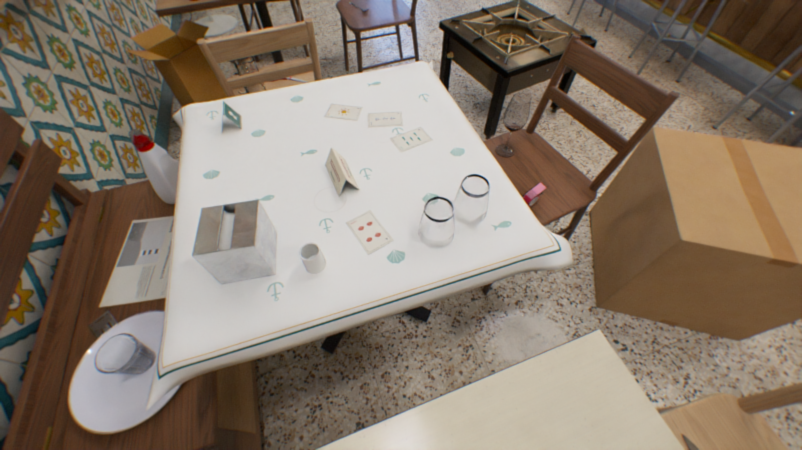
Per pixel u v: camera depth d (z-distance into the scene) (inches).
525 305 53.76
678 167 43.36
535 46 65.82
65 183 41.20
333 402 45.99
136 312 35.60
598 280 54.65
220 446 31.82
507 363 48.66
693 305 45.87
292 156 32.99
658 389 46.42
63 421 29.76
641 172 48.32
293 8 89.07
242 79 48.53
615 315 52.61
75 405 29.65
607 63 38.91
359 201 29.54
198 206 29.31
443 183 30.66
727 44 84.58
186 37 74.62
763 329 45.97
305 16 115.17
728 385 46.59
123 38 70.24
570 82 75.39
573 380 20.90
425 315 51.92
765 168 43.06
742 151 44.91
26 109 40.93
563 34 68.03
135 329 34.02
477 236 27.19
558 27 70.77
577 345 22.14
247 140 34.46
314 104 37.91
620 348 49.68
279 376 48.02
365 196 29.87
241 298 24.34
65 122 46.86
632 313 51.84
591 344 22.16
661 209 41.72
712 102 84.22
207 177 31.42
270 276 25.35
